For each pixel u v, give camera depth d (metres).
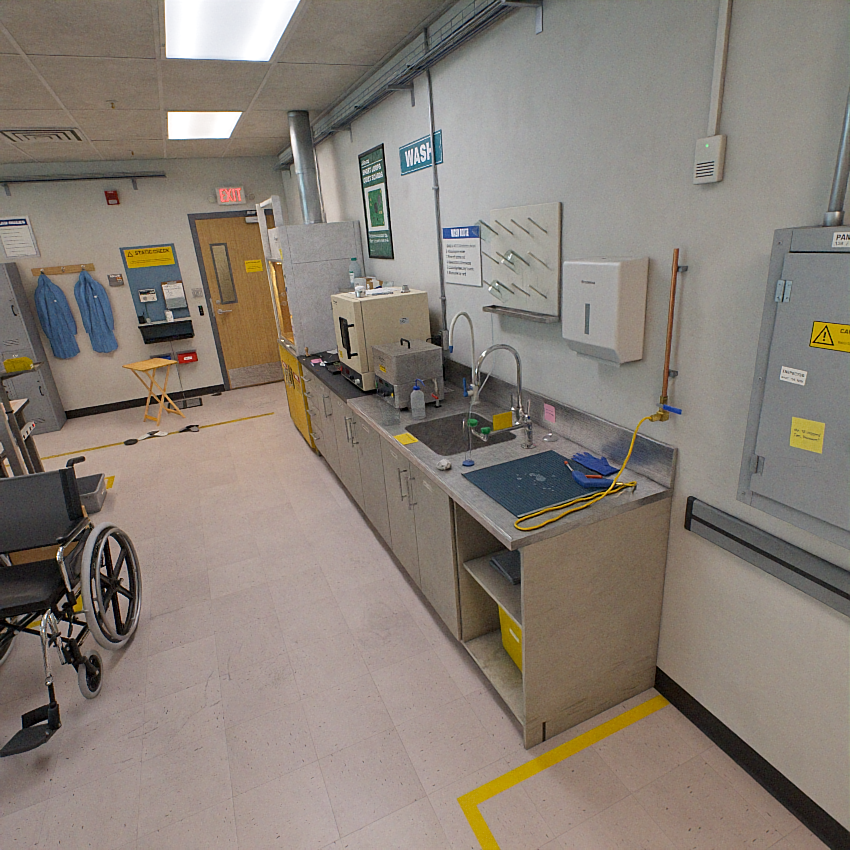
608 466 2.037
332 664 2.422
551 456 2.169
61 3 2.140
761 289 1.438
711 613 1.830
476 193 2.629
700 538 1.806
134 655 2.576
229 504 3.986
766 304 1.322
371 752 1.998
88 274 6.000
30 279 5.873
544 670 1.866
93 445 5.455
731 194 1.458
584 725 2.034
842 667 1.452
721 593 1.774
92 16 2.280
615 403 2.044
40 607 2.144
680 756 1.890
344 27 2.635
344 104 4.055
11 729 2.225
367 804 1.818
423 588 2.627
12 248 5.729
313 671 2.392
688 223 1.597
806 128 1.260
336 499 3.926
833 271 1.164
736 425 1.592
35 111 3.671
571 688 1.957
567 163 2.009
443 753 1.972
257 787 1.905
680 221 1.620
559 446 2.268
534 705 1.899
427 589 2.572
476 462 2.182
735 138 1.416
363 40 2.836
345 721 2.134
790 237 1.238
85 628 2.463
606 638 1.955
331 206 4.928
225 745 2.075
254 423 5.710
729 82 1.400
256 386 7.154
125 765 2.028
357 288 3.146
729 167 1.448
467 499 1.896
